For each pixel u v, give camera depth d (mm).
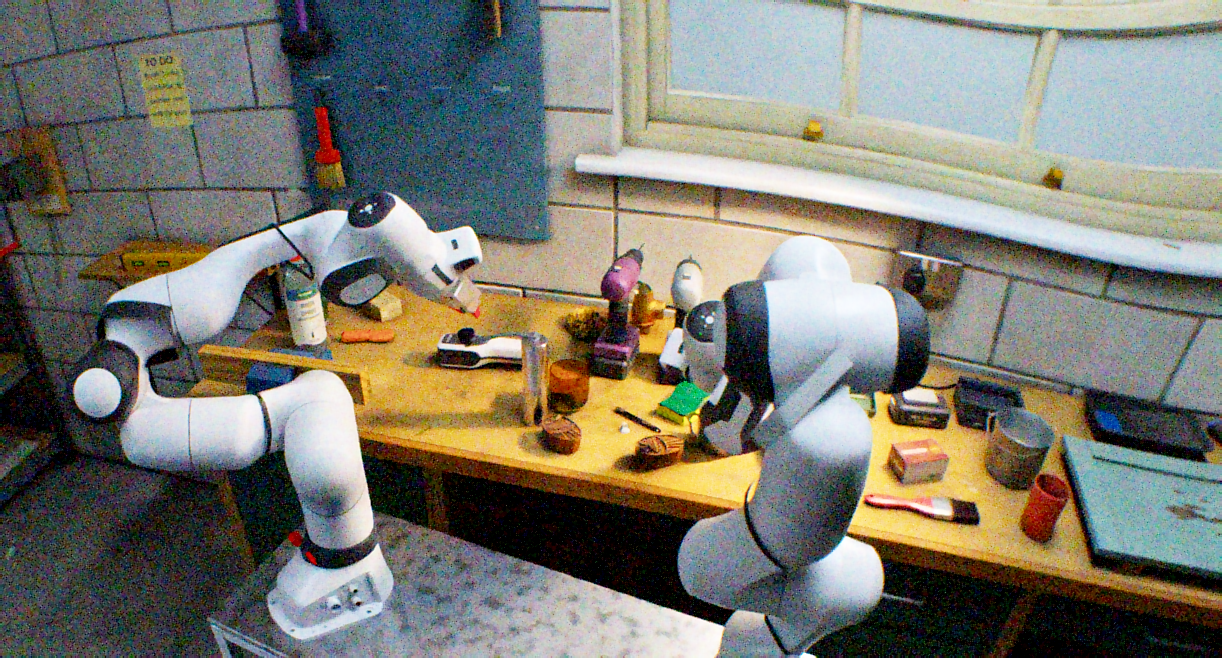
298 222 1230
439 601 1433
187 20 1865
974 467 1358
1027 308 1454
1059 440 1388
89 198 2379
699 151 1683
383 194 1129
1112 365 1417
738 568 897
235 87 1946
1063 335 1442
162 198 2267
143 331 1147
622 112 1693
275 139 2003
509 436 1566
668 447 1437
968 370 1607
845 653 1491
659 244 1776
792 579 899
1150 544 1079
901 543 1241
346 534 1337
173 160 2167
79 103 2160
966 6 1240
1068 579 1119
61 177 2359
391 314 1972
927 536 1241
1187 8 1104
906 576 1324
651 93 1666
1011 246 1398
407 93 1772
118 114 2135
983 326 1531
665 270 1809
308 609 1380
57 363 2958
